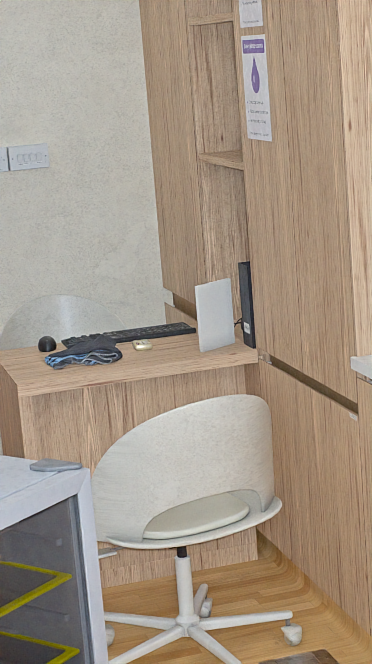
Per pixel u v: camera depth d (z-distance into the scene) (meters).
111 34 5.077
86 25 5.045
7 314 5.157
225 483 3.577
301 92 3.629
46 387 4.111
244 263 4.330
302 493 4.056
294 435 4.055
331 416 3.739
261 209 4.066
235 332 4.558
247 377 4.421
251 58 3.968
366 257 3.463
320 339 3.740
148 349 4.402
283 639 3.961
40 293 5.178
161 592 4.370
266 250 4.073
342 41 3.342
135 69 5.126
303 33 3.559
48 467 2.839
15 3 4.959
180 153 4.820
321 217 3.612
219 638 4.001
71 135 5.103
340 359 3.618
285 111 3.763
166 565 4.490
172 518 3.735
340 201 3.472
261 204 4.060
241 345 4.360
